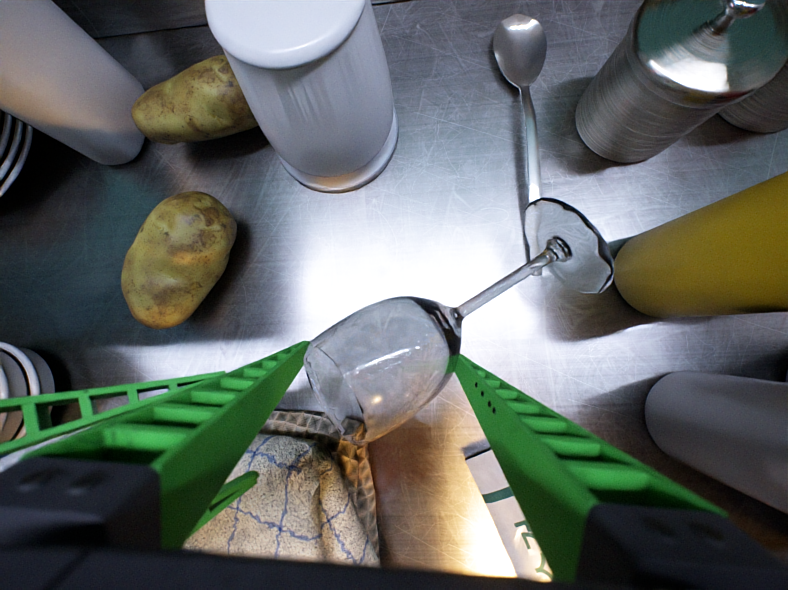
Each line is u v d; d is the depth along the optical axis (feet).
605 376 0.704
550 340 0.723
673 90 0.545
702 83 0.530
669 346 0.702
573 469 0.245
